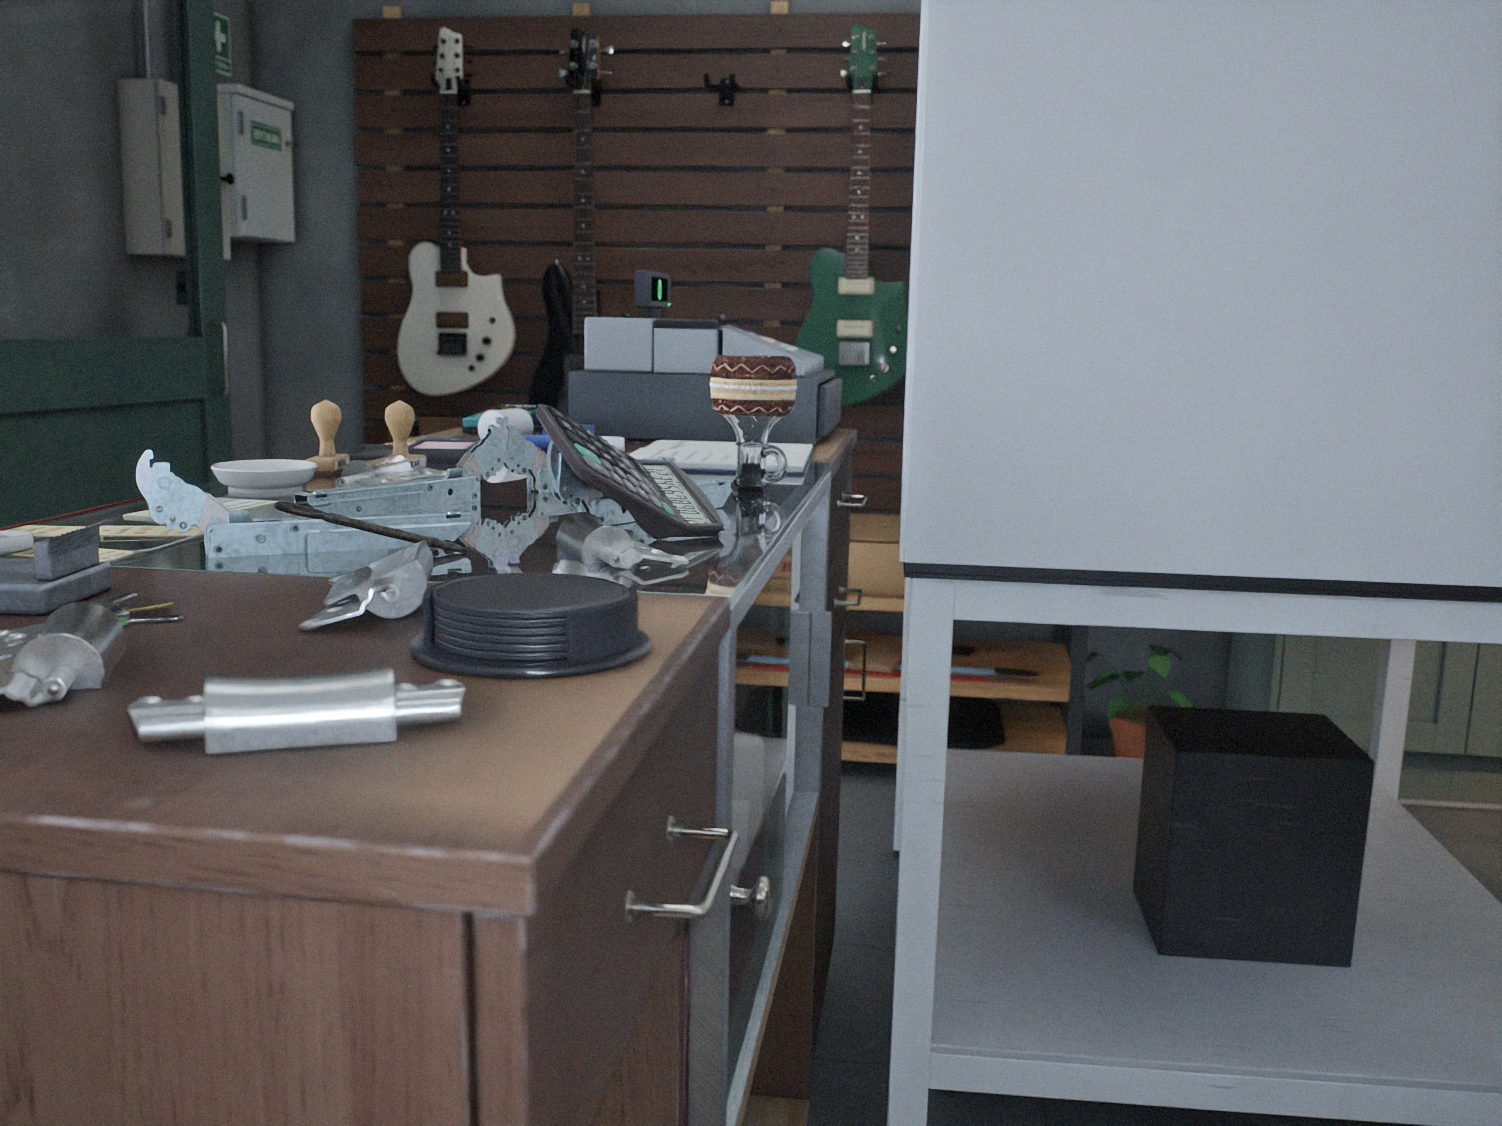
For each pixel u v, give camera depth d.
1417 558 1.490
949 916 2.048
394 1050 0.457
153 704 0.557
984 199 1.475
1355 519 1.490
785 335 3.626
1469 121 1.403
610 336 1.873
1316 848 1.876
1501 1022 1.753
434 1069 0.457
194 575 0.877
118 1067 0.474
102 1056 0.474
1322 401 1.472
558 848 0.462
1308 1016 1.764
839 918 2.581
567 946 0.504
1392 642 2.667
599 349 1.878
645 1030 0.888
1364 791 1.853
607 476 1.014
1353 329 1.454
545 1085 0.481
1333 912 1.889
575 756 0.533
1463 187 1.415
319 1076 0.463
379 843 0.442
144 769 0.506
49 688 0.580
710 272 3.623
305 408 3.888
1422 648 3.142
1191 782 1.879
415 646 0.678
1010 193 1.470
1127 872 2.226
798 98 3.511
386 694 0.543
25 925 0.469
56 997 0.472
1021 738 3.434
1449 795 3.251
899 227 3.535
